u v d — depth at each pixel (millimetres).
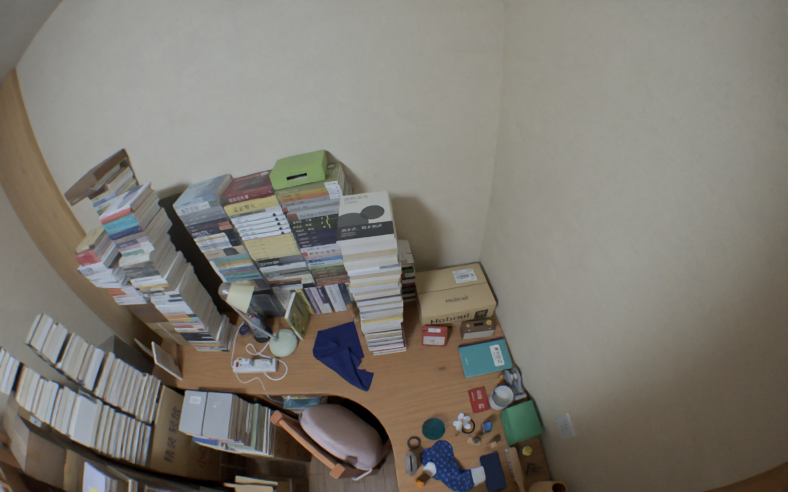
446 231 1239
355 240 661
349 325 1241
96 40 351
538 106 627
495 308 1232
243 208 841
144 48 480
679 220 273
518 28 573
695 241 242
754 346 107
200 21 497
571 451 562
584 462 485
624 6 220
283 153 887
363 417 1177
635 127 328
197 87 650
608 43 307
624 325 425
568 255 631
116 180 677
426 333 1071
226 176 873
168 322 1011
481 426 836
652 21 184
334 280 1134
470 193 1106
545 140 641
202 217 838
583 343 575
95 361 552
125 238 635
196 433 745
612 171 422
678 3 113
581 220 558
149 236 663
